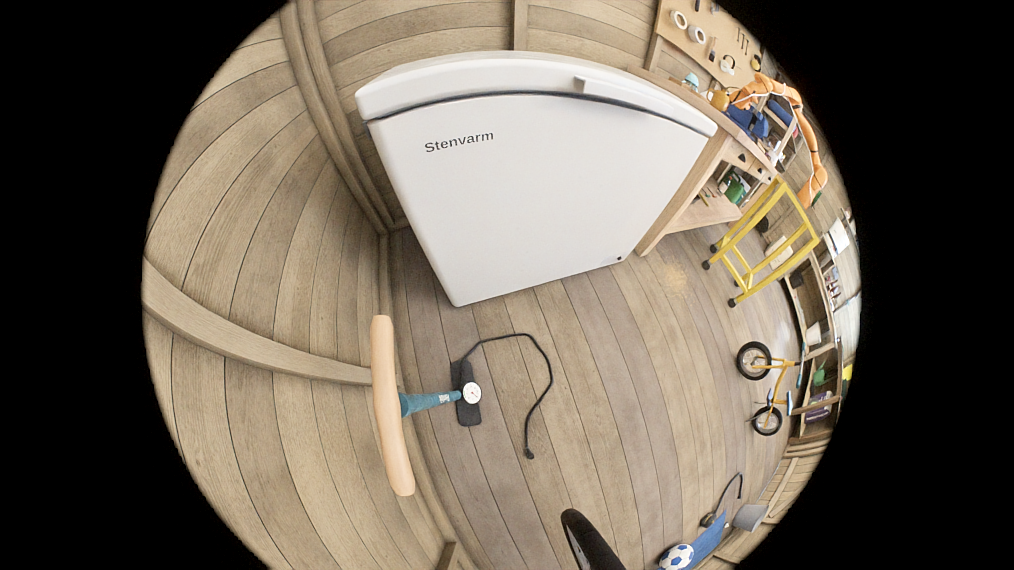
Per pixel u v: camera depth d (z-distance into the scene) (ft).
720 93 0.746
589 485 1.953
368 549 0.526
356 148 2.040
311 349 1.239
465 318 2.983
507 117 0.881
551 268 2.692
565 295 3.132
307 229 1.427
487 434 2.333
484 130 0.925
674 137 1.072
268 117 0.557
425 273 3.285
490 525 1.711
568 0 0.685
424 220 1.386
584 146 1.146
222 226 0.424
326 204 1.782
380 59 1.146
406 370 2.658
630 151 1.219
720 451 1.744
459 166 1.095
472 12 0.883
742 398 2.111
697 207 3.130
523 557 1.388
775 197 1.106
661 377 2.552
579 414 2.422
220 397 0.268
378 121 0.697
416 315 2.994
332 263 1.839
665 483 1.755
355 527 0.627
